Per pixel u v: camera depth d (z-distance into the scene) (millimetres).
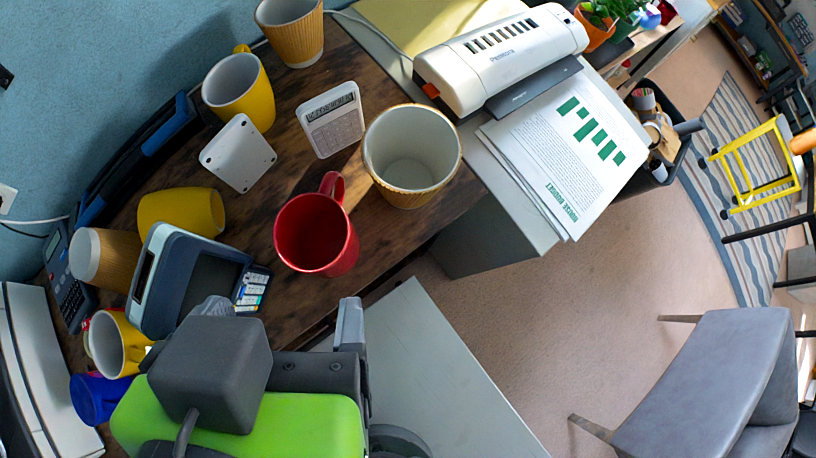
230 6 350
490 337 1100
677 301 1198
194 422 59
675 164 790
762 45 1517
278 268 375
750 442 509
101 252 263
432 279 1126
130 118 361
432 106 462
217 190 387
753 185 1454
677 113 826
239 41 425
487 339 1098
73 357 293
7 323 158
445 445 448
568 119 475
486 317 1114
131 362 242
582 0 713
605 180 458
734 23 1644
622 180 462
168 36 308
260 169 384
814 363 1242
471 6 521
